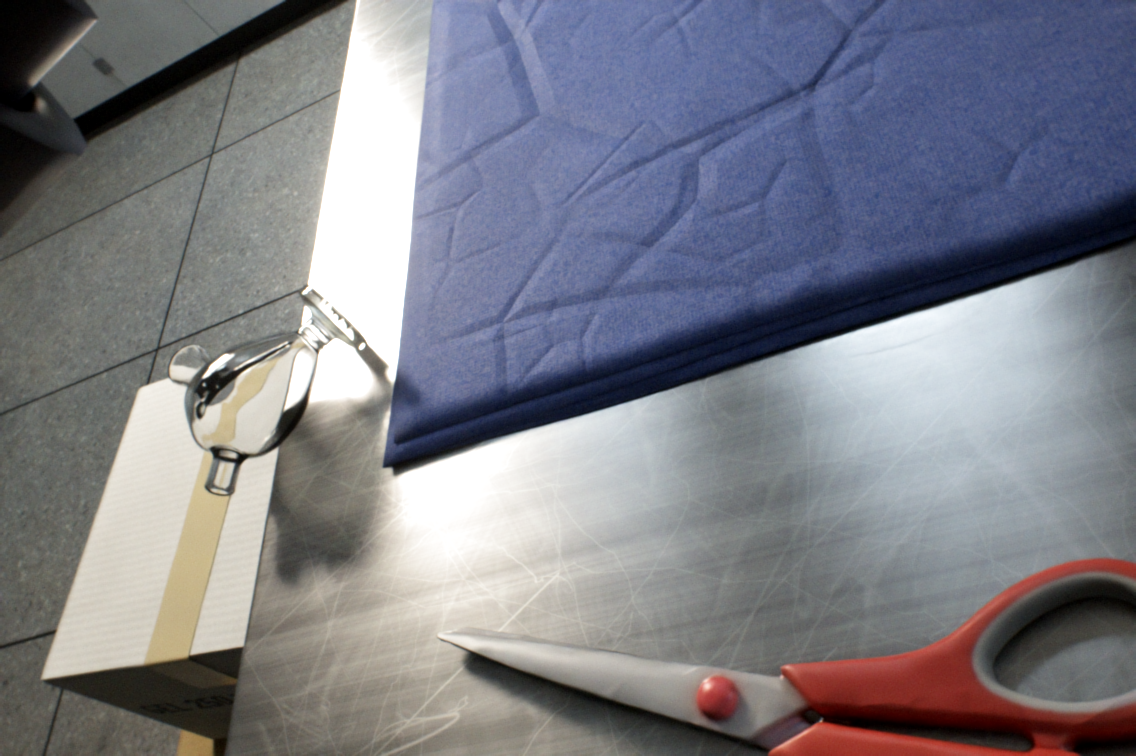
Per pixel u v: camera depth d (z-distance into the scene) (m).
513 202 0.406
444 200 0.431
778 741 0.241
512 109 0.442
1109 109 0.285
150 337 2.303
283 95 2.625
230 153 2.598
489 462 0.343
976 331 0.279
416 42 0.524
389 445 0.368
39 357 2.519
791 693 0.243
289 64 2.706
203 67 2.962
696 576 0.281
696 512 0.292
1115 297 0.264
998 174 0.296
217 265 2.327
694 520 0.291
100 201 2.839
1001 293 0.281
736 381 0.310
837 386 0.291
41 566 2.034
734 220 0.341
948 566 0.249
